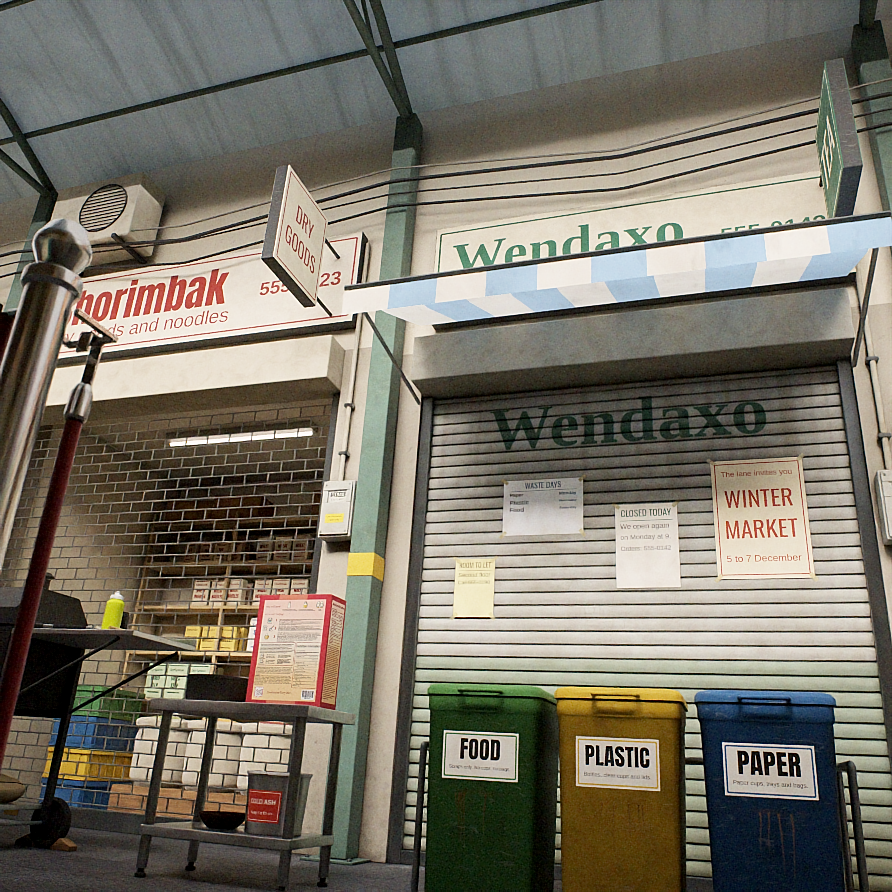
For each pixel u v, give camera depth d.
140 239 5.581
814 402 3.920
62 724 3.496
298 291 4.502
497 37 4.929
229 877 2.922
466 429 4.478
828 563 3.629
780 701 2.427
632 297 4.183
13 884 2.435
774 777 2.370
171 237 5.782
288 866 2.626
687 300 4.278
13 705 0.798
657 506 3.972
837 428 3.843
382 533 4.251
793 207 4.194
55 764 3.431
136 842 3.819
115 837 3.966
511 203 4.915
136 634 3.114
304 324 4.949
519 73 5.041
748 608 3.662
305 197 4.600
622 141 4.827
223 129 5.679
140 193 5.611
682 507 3.933
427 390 4.526
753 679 3.545
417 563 4.233
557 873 3.479
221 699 2.996
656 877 2.377
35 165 6.080
